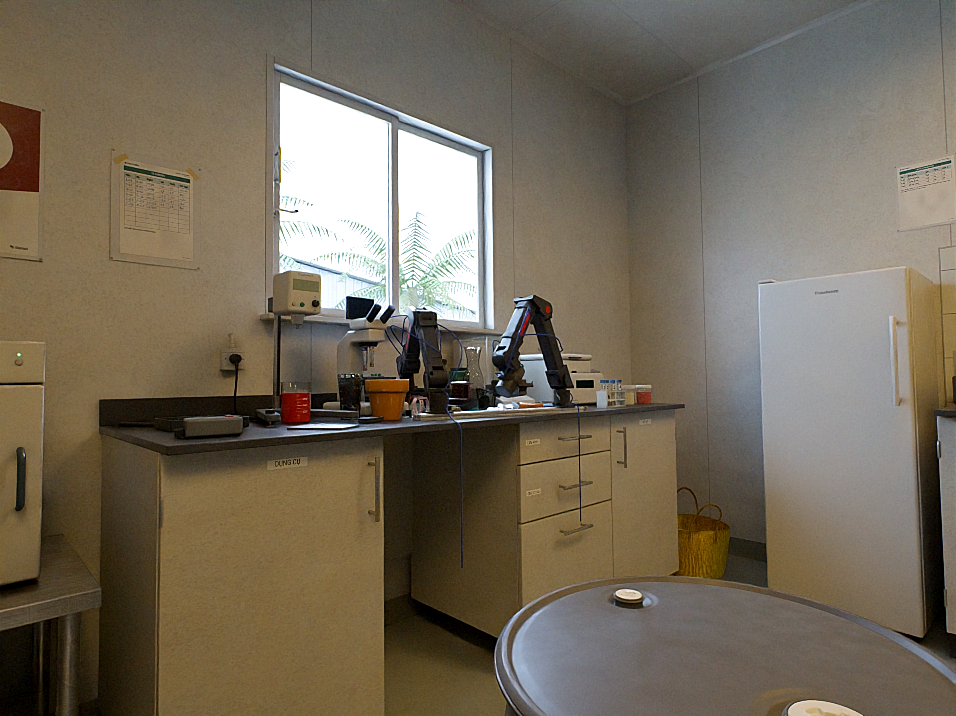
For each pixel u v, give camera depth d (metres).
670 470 2.608
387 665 1.997
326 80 2.223
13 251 1.537
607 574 2.229
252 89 2.019
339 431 1.395
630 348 3.702
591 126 3.488
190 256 1.849
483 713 1.704
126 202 1.728
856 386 2.236
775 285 2.465
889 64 2.696
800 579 2.369
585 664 0.575
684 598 0.743
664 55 3.225
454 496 2.147
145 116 1.778
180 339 1.824
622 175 3.715
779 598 0.739
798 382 2.390
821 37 2.913
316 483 1.387
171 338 1.805
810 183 2.937
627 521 2.342
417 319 1.919
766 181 3.098
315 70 2.195
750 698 0.511
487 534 2.010
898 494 2.129
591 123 3.489
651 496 2.483
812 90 2.939
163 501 1.149
